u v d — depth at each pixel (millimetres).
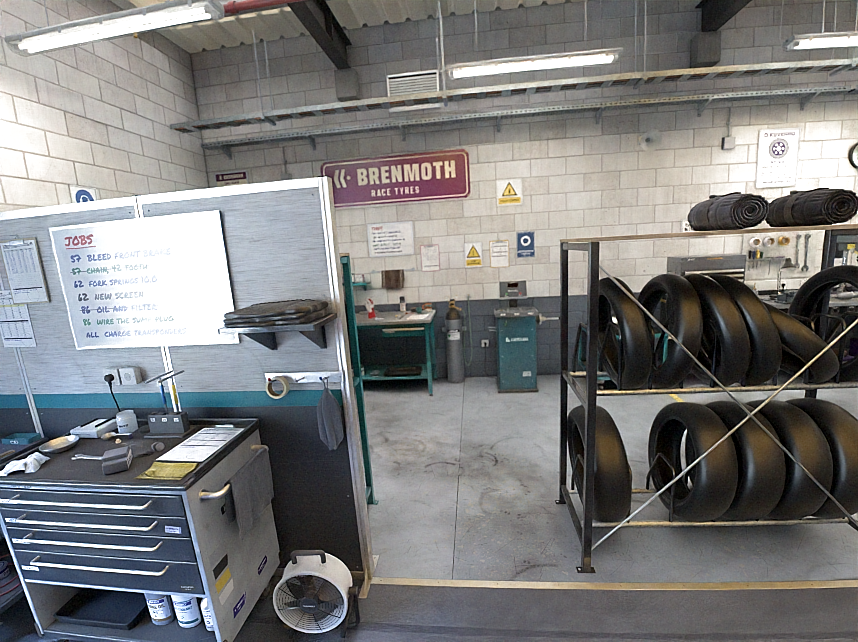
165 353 1889
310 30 3547
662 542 2140
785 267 4046
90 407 2000
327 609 1748
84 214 1788
